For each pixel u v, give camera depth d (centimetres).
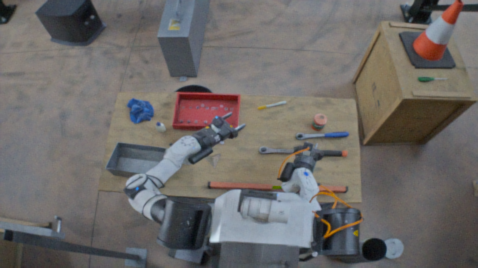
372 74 240.3
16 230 101.3
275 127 181.2
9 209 241.9
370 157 258.9
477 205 241.8
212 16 313.4
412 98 188.2
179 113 183.2
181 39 237.8
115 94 281.1
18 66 296.1
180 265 228.7
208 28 307.5
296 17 312.8
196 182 170.0
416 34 204.7
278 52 296.3
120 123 182.5
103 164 173.6
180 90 253.4
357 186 168.7
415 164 256.3
